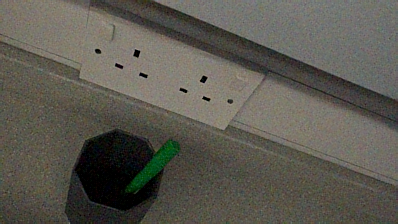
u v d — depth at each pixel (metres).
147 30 0.279
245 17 0.053
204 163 0.464
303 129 0.352
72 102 0.423
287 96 0.321
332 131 0.347
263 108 0.339
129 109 0.415
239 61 0.292
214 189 0.448
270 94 0.323
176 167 0.447
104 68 0.320
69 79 0.394
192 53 0.289
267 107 0.337
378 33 0.051
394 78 0.056
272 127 0.358
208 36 0.285
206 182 0.449
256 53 0.291
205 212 0.426
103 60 0.312
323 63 0.057
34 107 0.427
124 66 0.314
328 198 0.492
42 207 0.367
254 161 0.453
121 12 0.277
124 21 0.276
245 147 0.434
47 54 0.332
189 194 0.432
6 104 0.417
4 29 0.317
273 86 0.315
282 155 0.437
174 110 0.348
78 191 0.301
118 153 0.364
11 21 0.308
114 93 0.404
